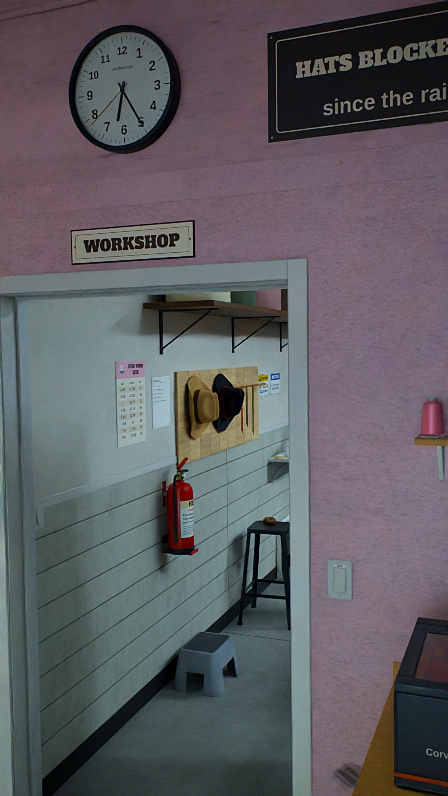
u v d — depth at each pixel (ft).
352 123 6.658
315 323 6.933
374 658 6.947
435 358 6.563
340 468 6.940
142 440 12.707
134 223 7.542
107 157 7.582
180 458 14.012
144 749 11.483
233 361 16.771
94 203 7.670
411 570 6.766
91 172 7.661
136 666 12.614
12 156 7.999
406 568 6.782
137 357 12.537
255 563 17.528
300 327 6.944
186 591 14.480
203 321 15.148
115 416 11.873
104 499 11.562
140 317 12.622
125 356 12.154
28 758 8.782
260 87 6.962
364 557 6.916
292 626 7.174
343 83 6.664
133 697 12.509
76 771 10.921
